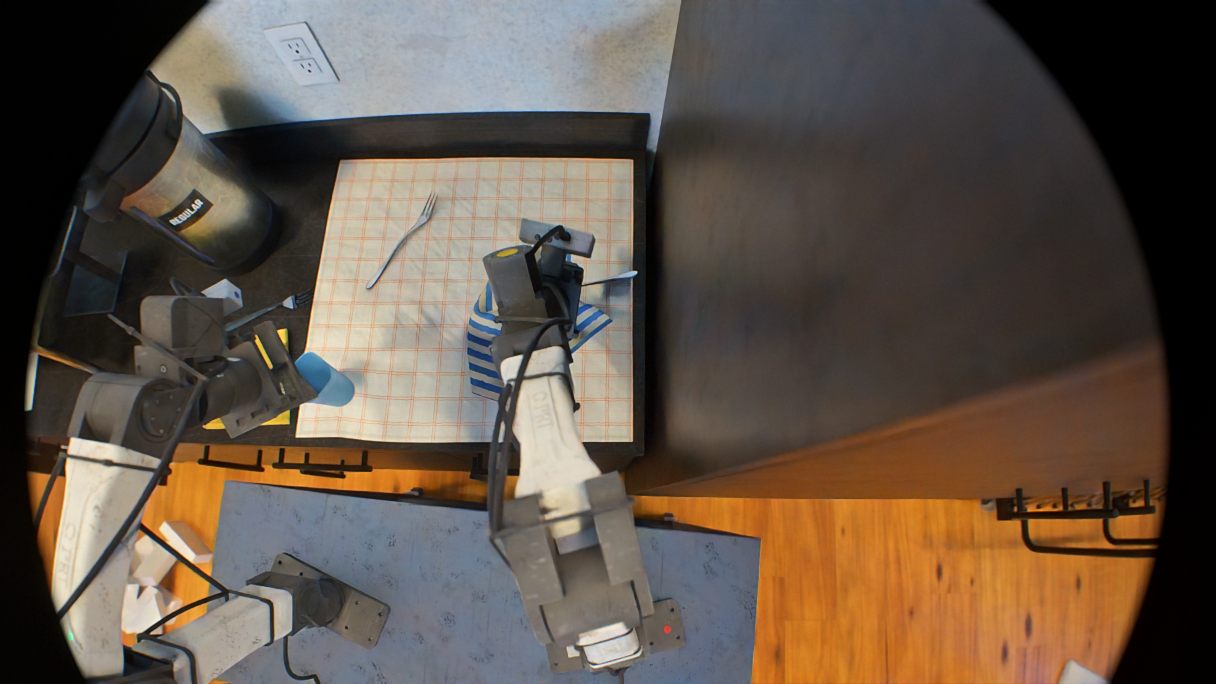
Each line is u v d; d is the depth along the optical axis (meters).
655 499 1.649
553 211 0.834
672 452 0.622
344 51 0.644
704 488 0.763
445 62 0.677
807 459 0.275
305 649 0.709
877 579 1.608
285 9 0.558
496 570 0.731
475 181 0.843
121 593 0.336
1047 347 0.095
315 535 0.737
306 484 1.650
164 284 0.815
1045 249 0.094
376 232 0.827
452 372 0.788
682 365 0.562
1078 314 0.086
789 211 0.246
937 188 0.131
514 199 0.838
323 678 0.702
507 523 0.332
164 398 0.360
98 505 0.316
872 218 0.167
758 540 0.739
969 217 0.118
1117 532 1.629
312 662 0.706
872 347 0.169
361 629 0.706
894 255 0.154
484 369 0.781
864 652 1.570
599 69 0.694
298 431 0.772
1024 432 0.166
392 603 0.722
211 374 0.399
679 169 0.603
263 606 0.533
